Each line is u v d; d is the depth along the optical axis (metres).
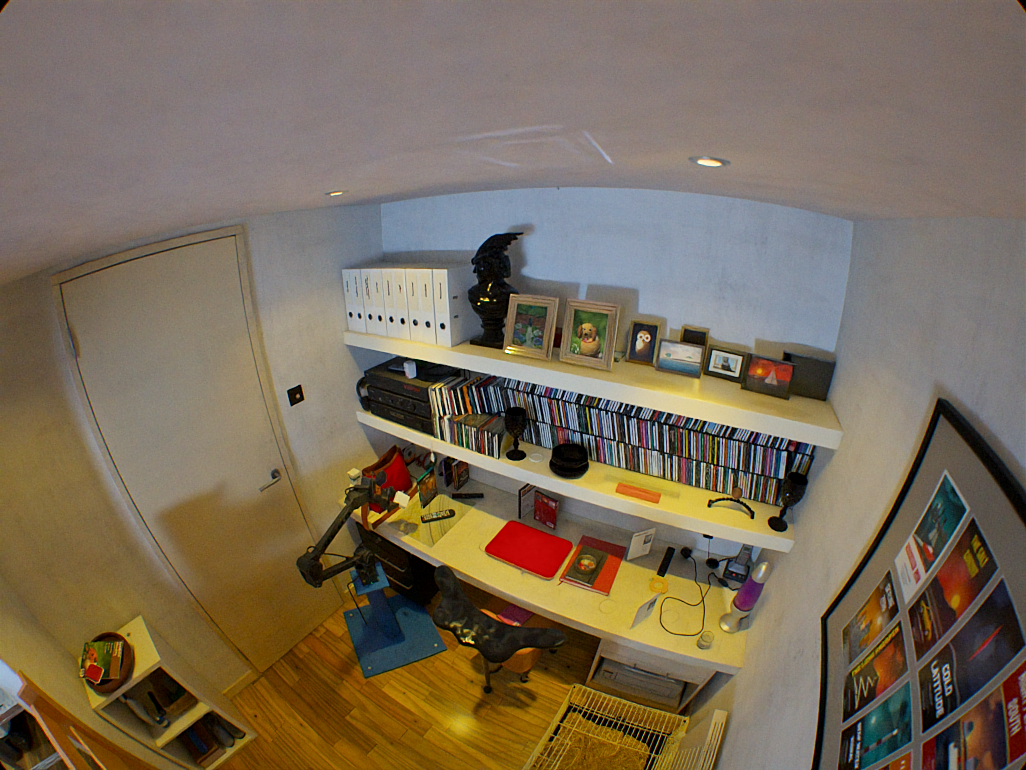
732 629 1.190
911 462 0.468
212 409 1.277
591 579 1.506
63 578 0.610
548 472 1.543
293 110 0.291
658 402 1.175
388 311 1.682
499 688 1.653
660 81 0.265
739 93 0.248
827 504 0.873
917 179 0.267
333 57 0.198
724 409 1.069
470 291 1.532
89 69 0.066
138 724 0.618
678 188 1.092
